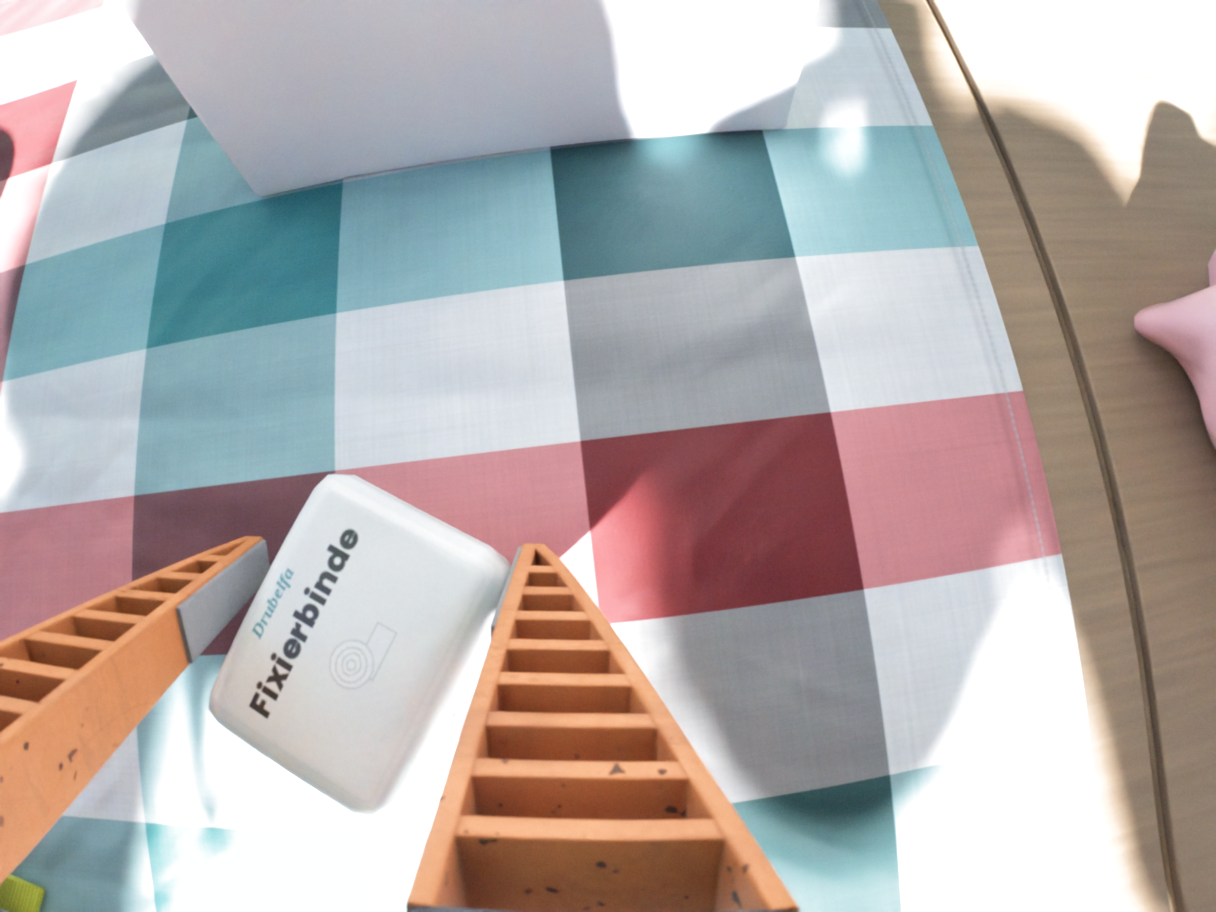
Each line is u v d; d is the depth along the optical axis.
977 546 0.166
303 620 0.137
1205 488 0.168
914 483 0.171
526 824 0.073
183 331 0.190
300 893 0.149
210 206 0.201
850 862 0.148
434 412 0.180
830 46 0.210
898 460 0.173
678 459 0.175
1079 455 0.172
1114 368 0.178
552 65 0.168
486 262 0.191
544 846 0.071
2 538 0.175
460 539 0.143
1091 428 0.180
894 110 0.202
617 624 0.165
